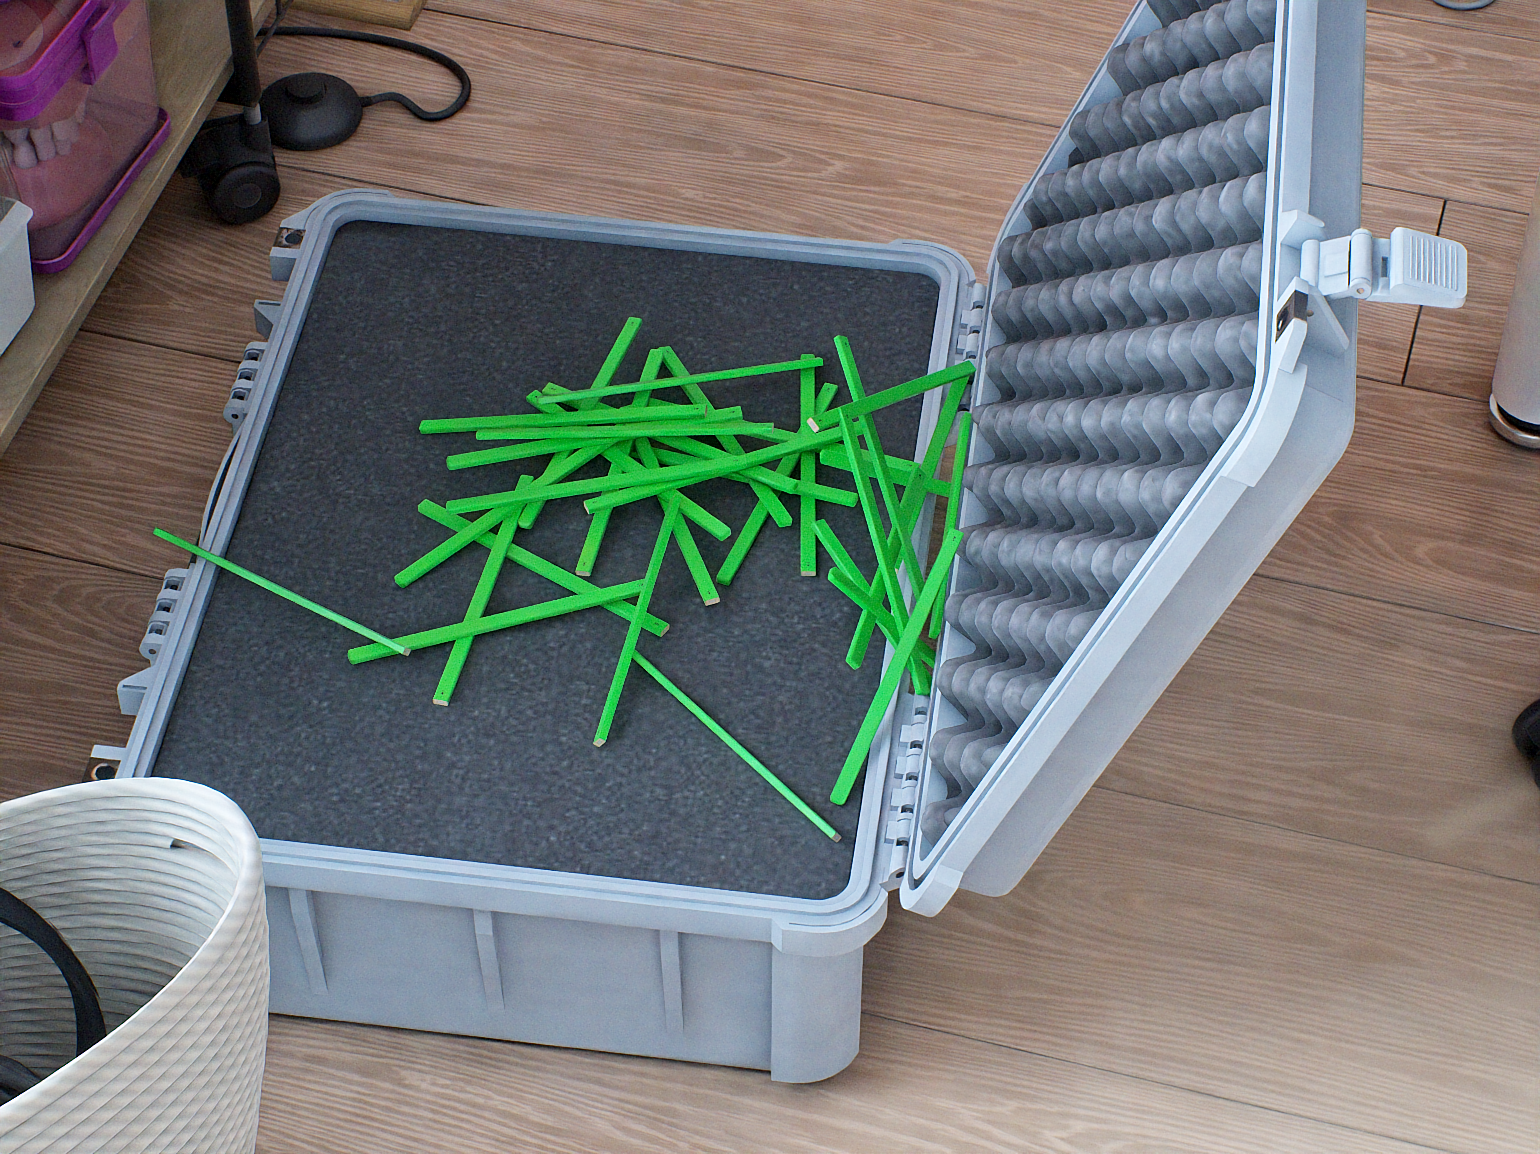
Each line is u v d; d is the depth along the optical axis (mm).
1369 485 2142
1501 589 2082
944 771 1728
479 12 2465
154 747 1780
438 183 2335
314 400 1967
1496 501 2133
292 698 1811
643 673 1825
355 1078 1830
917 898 1672
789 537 1894
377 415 1959
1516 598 2077
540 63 2425
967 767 1656
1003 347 1913
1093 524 1665
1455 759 1989
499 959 1781
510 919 1753
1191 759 1987
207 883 1569
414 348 1997
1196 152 1669
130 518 2115
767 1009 1783
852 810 1761
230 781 1772
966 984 1876
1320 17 1614
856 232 2303
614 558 1883
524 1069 1835
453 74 2416
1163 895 1919
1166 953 1891
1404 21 2465
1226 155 1635
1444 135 2377
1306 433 1439
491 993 1803
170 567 2087
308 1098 1821
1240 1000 1869
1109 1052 1845
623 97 2400
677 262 2050
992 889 1686
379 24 2454
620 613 1850
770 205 2322
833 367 1989
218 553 1874
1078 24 2460
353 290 2032
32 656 2036
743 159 2355
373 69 2420
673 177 2341
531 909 1726
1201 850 1941
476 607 1847
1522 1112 1820
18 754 1984
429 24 2455
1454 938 1899
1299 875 1929
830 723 1802
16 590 2073
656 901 1712
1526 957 1891
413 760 1783
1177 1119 1816
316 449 1940
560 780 1774
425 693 1814
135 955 1634
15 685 2020
